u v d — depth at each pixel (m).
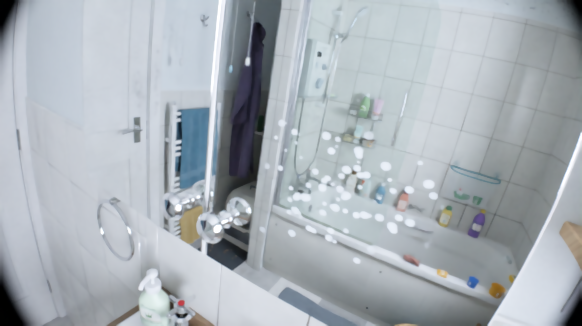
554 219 0.279
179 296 0.660
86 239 0.887
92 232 0.845
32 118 0.951
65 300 1.266
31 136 0.994
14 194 1.022
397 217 0.214
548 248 0.286
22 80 0.936
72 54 0.709
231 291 0.555
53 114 0.828
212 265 0.567
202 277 0.594
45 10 0.771
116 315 0.914
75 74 0.718
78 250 0.958
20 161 1.027
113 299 0.889
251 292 0.527
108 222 0.767
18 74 0.915
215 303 0.593
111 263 0.822
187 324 0.519
